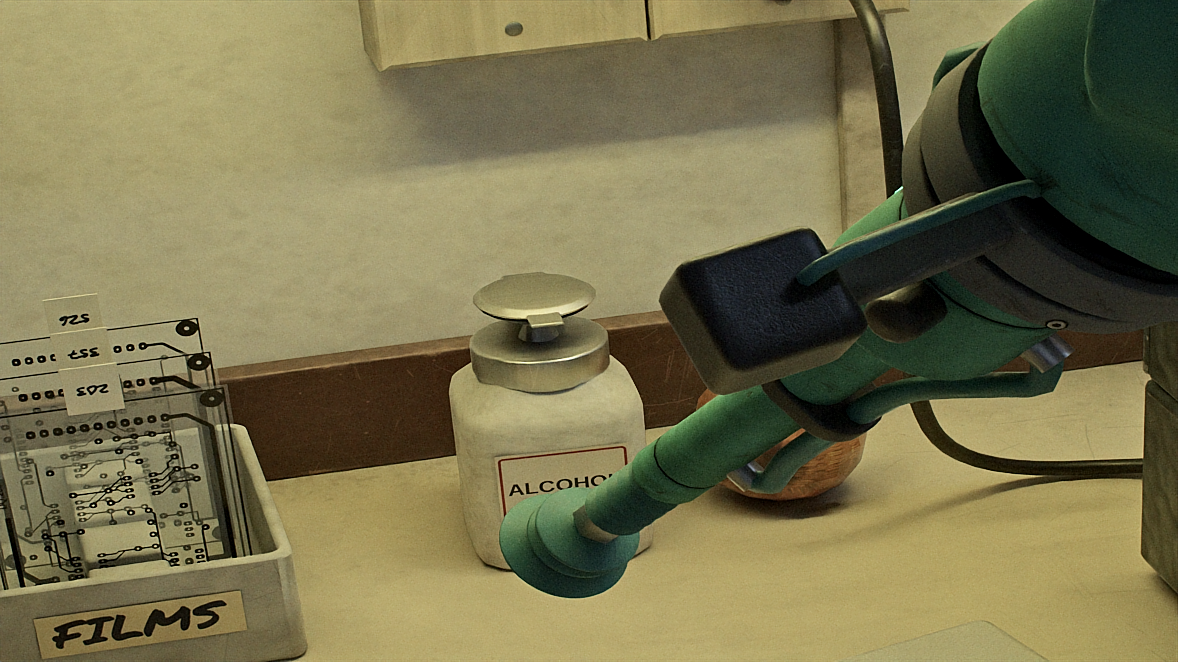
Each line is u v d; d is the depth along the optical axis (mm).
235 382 971
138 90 926
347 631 889
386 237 972
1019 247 499
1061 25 477
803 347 457
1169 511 854
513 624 887
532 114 960
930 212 465
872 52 837
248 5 920
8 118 921
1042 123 485
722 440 625
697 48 961
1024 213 503
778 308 458
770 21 929
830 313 459
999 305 522
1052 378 561
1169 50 439
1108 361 1044
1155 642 853
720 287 458
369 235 970
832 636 868
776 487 634
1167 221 483
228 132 940
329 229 965
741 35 962
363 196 962
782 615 882
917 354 554
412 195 966
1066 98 479
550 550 685
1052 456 976
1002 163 503
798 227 464
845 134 981
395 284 981
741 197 993
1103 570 897
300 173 953
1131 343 1042
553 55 951
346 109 945
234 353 981
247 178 950
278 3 922
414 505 969
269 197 955
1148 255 492
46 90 919
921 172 518
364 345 990
